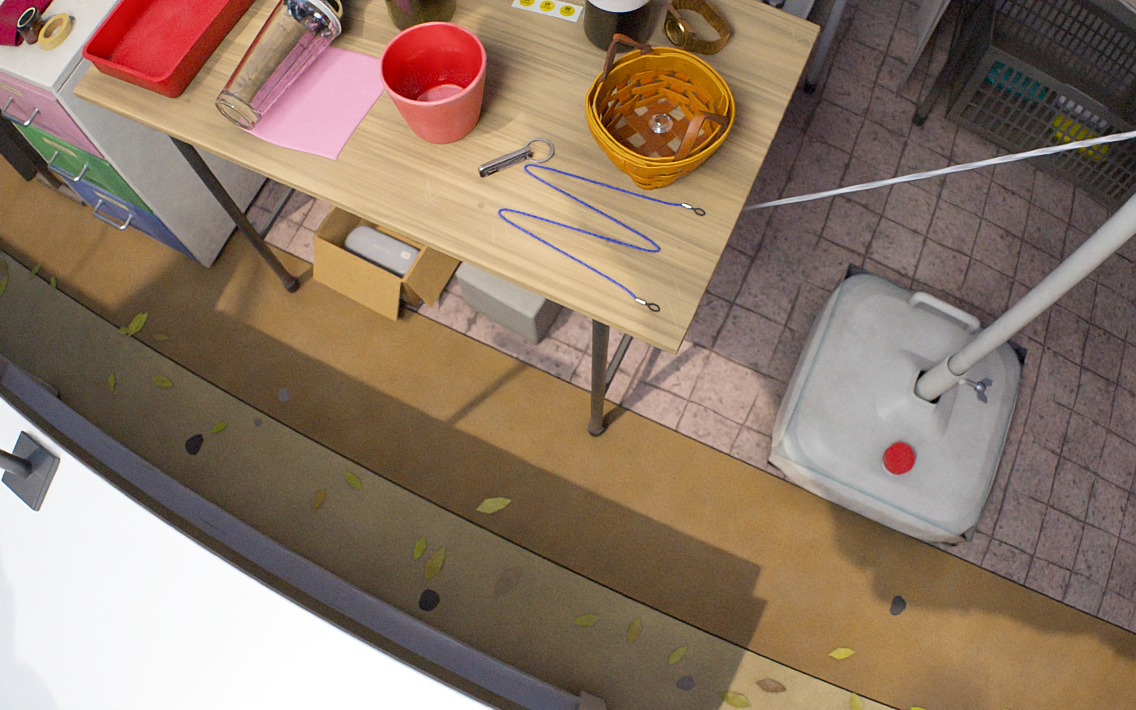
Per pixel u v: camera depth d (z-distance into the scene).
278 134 0.869
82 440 1.247
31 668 0.616
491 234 0.830
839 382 1.387
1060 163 1.664
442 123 0.809
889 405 1.354
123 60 0.912
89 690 0.615
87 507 0.670
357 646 0.639
